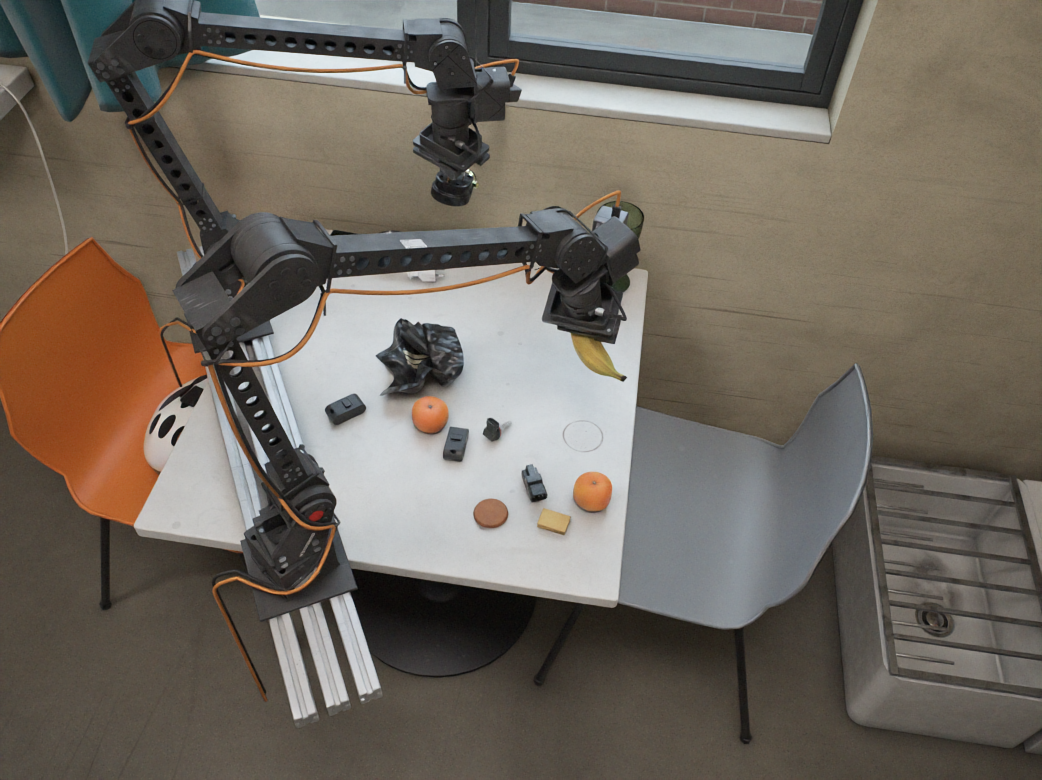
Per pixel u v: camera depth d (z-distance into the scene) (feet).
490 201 5.787
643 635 6.797
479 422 4.981
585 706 6.416
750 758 6.222
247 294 2.817
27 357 5.253
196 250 4.625
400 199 5.881
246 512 4.415
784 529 5.553
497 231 3.510
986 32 4.530
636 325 5.540
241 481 4.538
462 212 5.888
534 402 5.094
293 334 5.367
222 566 7.032
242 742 6.149
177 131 5.727
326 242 2.998
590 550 4.471
